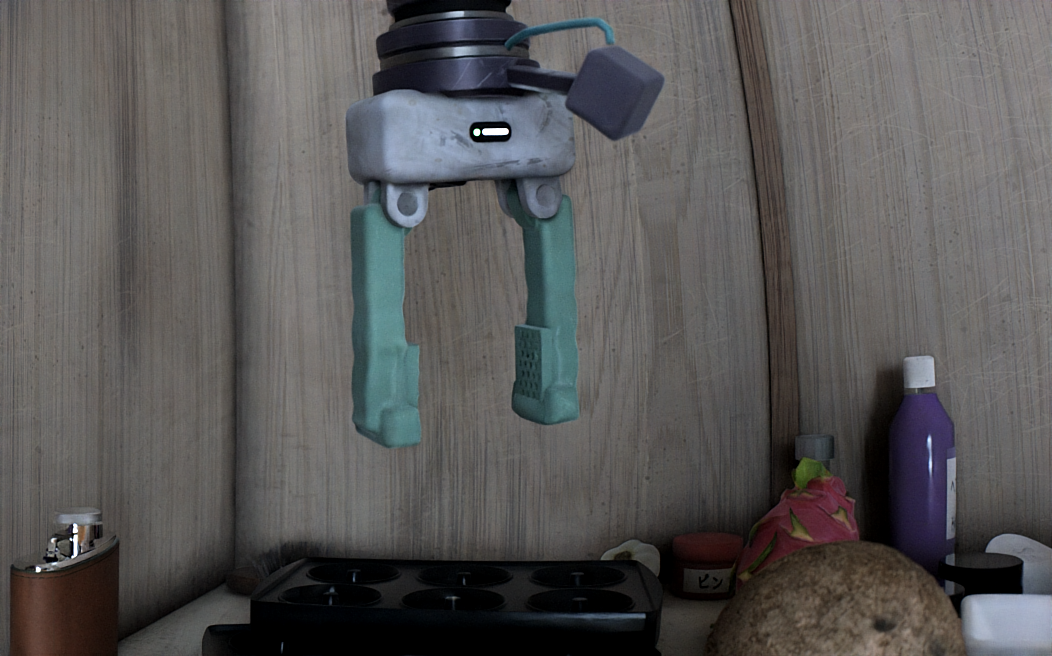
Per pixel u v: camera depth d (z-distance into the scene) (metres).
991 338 0.493
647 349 0.640
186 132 0.763
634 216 0.659
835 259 0.567
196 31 0.803
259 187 0.833
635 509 0.625
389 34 0.357
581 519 0.647
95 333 0.606
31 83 0.564
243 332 0.822
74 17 0.617
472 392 0.710
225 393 0.794
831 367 0.559
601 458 0.646
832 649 0.229
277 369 0.801
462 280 0.728
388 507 0.731
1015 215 0.492
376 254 0.351
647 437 0.629
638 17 0.672
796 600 0.252
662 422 0.625
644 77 0.272
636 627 0.402
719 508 0.590
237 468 0.806
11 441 0.515
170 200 0.724
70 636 0.382
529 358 0.364
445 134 0.339
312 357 0.786
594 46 0.690
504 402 0.695
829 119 0.580
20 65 0.555
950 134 0.526
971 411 0.494
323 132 0.808
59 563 0.384
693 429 0.611
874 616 0.226
